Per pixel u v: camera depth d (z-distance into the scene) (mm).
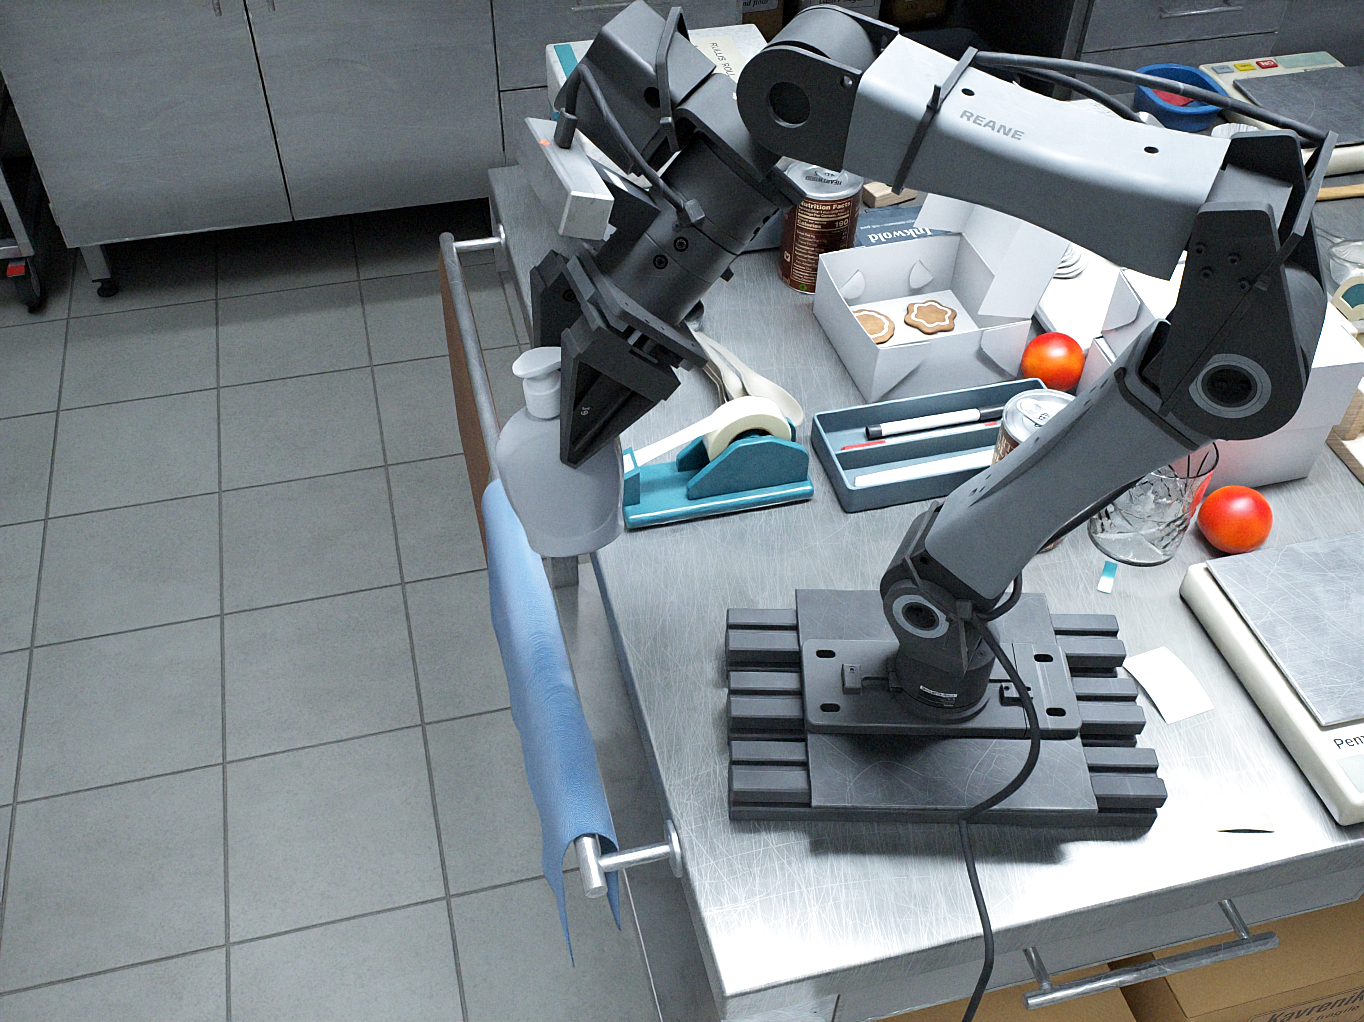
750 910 861
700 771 935
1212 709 980
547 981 1757
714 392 1226
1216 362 618
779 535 1098
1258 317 594
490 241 1420
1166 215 593
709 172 705
